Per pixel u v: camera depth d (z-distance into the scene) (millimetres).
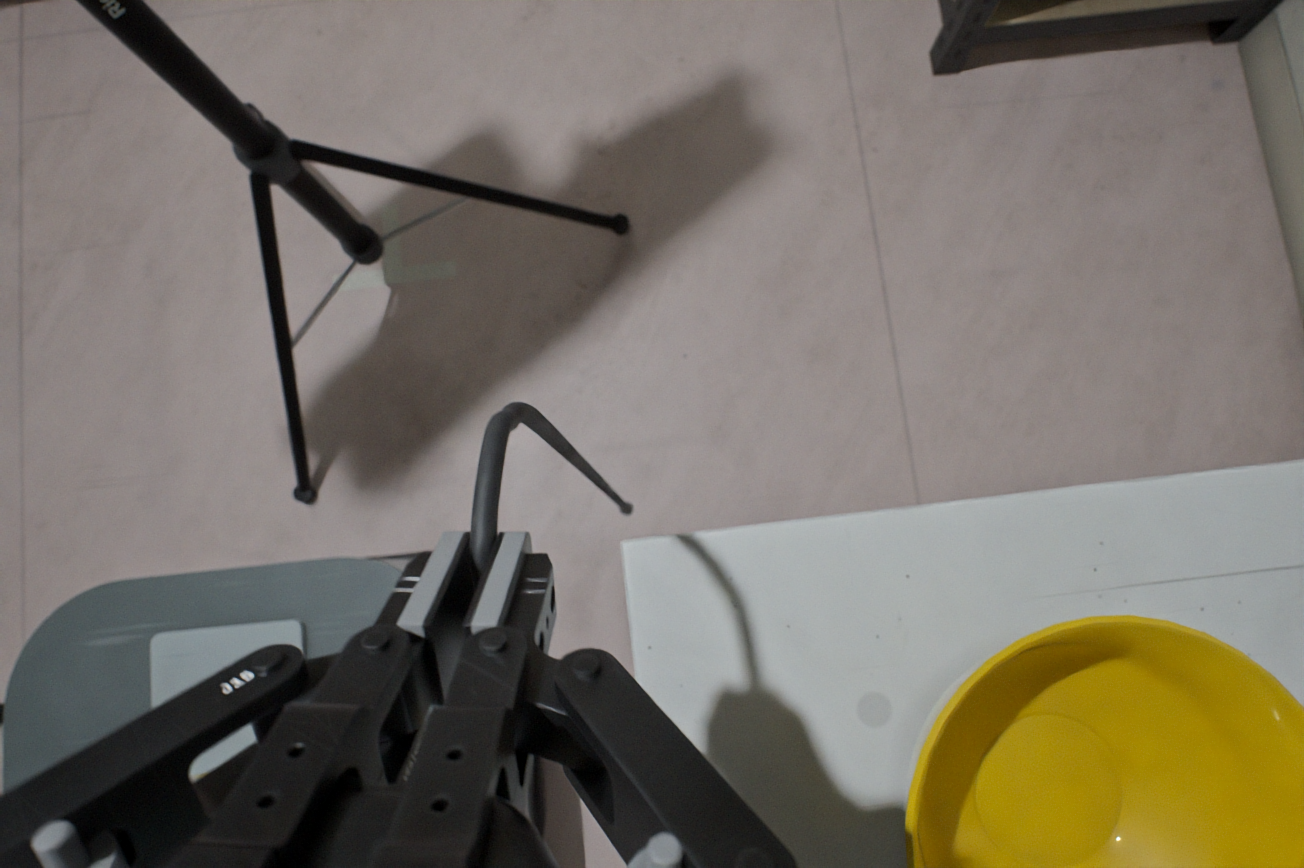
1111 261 1106
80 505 1091
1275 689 256
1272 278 1099
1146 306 1097
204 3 1187
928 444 1078
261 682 138
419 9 1178
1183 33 1148
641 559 332
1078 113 1136
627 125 1147
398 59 1168
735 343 1102
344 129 1155
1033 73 1145
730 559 331
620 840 132
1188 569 327
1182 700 293
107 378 1114
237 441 1098
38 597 1076
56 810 115
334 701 134
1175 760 300
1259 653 322
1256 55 1108
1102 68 1144
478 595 162
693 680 325
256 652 145
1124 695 303
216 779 143
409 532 1077
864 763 319
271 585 773
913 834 252
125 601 774
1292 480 330
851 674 324
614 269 1119
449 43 1169
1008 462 1073
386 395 1102
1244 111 1131
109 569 1079
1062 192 1121
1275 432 1071
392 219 1135
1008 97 1141
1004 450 1075
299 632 756
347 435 1096
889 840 315
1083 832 308
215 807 138
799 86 1149
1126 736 307
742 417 1088
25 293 1133
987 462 1074
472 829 106
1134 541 329
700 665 326
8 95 1174
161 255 1136
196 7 1186
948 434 1079
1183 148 1126
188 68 627
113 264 1136
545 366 1103
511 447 1089
